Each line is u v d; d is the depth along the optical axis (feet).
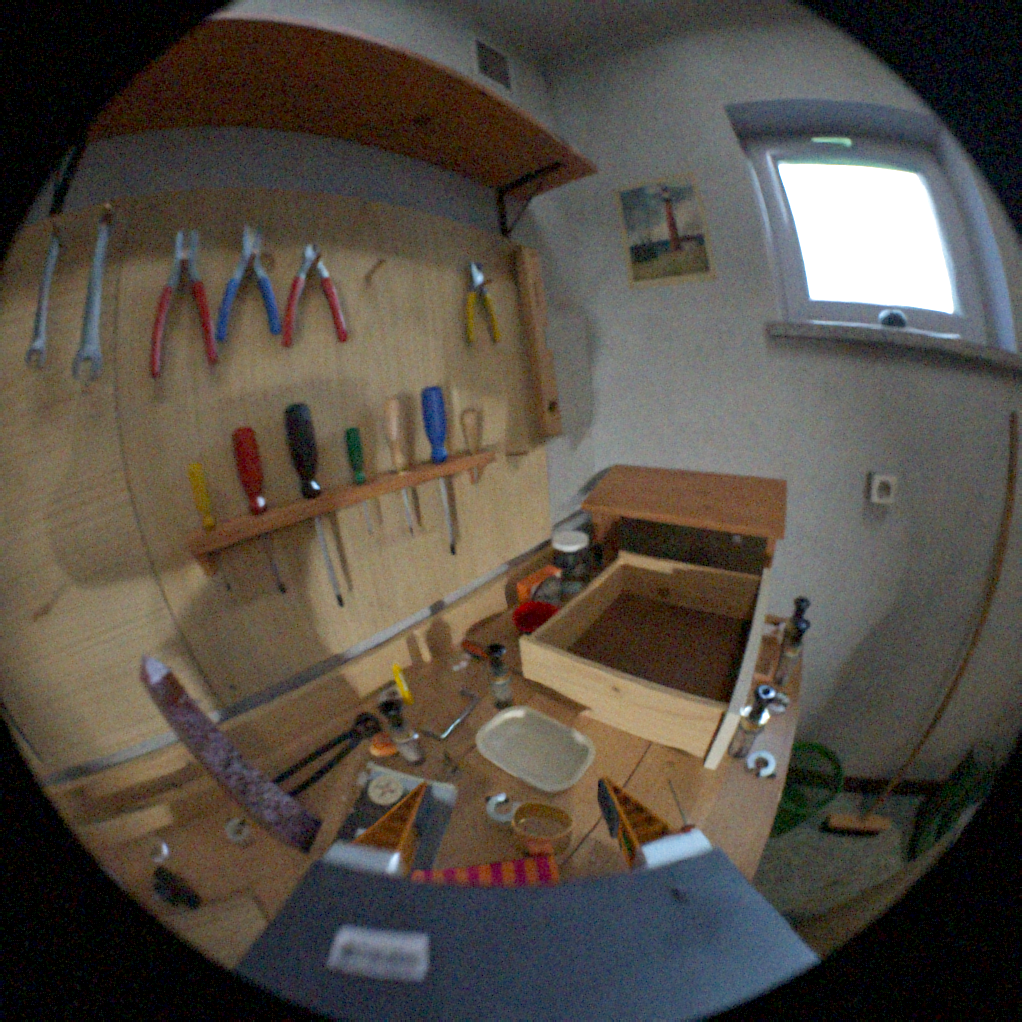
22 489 0.336
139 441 0.766
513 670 1.825
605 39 1.541
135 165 0.380
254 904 0.343
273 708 1.197
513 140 1.393
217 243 0.830
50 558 0.445
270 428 1.186
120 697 0.612
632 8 0.984
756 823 0.689
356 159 1.214
